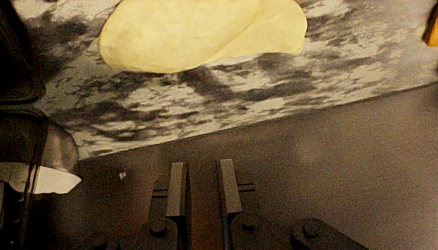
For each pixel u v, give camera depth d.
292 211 0.414
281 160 0.442
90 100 0.353
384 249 0.344
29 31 0.217
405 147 0.371
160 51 0.222
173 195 0.108
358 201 0.380
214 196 0.469
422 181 0.348
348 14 0.235
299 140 0.440
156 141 0.527
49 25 0.216
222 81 0.338
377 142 0.391
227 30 0.213
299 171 0.427
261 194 0.440
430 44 0.261
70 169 0.410
